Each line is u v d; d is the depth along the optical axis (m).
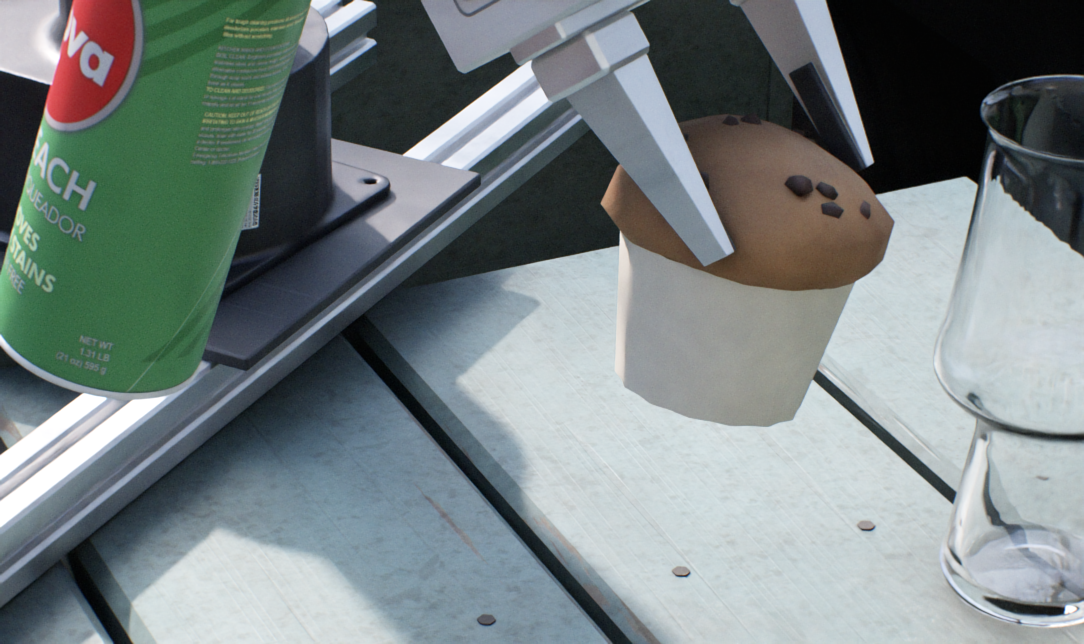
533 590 1.068
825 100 0.846
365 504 1.115
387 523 1.104
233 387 1.163
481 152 1.303
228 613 1.053
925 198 1.342
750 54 1.843
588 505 1.117
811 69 0.845
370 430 1.161
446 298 1.255
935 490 1.129
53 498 1.064
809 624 1.052
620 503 1.118
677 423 1.169
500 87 1.362
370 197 1.241
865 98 2.333
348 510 1.112
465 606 1.058
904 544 1.097
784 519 1.110
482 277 1.271
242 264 1.186
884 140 2.338
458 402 1.181
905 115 2.342
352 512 1.110
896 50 2.357
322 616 1.052
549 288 1.263
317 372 1.200
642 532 1.101
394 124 1.758
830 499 1.123
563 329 1.233
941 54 2.367
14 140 1.180
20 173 1.186
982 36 2.139
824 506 1.119
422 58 1.747
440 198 1.251
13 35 1.198
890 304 1.256
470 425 1.166
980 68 2.377
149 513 1.108
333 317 1.216
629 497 1.122
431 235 1.277
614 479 1.133
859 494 1.126
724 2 1.818
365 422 1.166
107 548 1.087
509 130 1.323
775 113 1.869
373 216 1.236
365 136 1.753
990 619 1.056
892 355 1.218
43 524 1.062
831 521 1.110
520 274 1.274
